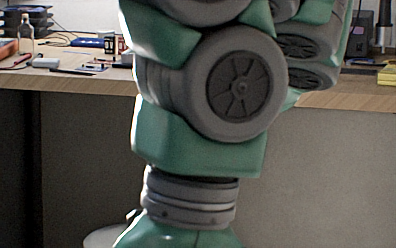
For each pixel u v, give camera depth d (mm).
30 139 3339
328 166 3227
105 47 2977
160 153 711
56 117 3390
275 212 3295
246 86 696
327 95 2568
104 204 3417
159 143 713
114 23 3282
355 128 3185
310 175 3246
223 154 714
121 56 2811
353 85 2633
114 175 3388
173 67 691
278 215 3295
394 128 3159
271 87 705
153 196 732
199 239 729
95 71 2764
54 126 3398
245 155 720
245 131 708
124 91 2680
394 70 2668
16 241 3373
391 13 3090
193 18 675
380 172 3196
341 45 1049
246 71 697
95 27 3298
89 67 2799
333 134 3203
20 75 2733
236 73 693
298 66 1066
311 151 3229
